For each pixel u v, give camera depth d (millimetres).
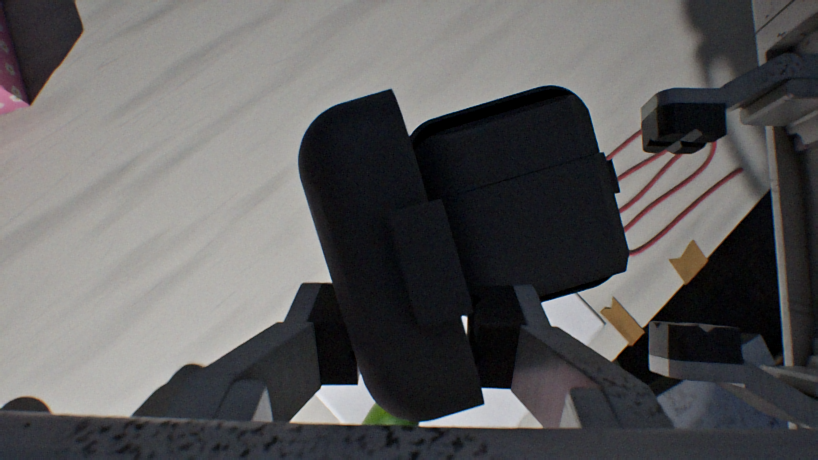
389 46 537
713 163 564
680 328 112
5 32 472
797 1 128
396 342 73
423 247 69
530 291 94
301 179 78
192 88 497
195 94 496
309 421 446
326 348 87
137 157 475
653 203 536
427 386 74
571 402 64
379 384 76
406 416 77
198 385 67
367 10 543
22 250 442
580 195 115
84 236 453
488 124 114
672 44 591
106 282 447
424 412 76
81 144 470
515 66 554
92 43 492
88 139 472
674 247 534
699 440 50
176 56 501
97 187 463
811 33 131
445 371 74
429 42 545
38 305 435
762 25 143
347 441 50
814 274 127
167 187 473
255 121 498
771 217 1573
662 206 542
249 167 488
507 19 565
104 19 499
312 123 77
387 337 73
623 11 591
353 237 72
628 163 548
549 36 569
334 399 453
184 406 63
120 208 462
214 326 452
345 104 76
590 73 566
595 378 69
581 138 115
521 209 116
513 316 86
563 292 132
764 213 1572
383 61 532
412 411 76
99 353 434
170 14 510
